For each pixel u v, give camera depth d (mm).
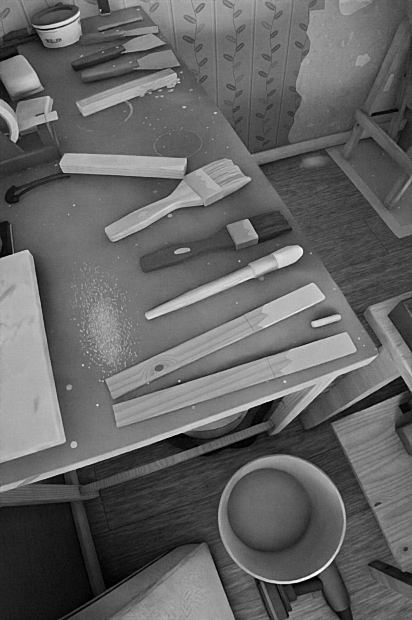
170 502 1006
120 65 703
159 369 410
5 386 374
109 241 506
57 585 711
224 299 453
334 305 441
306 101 1400
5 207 551
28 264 448
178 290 462
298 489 1001
